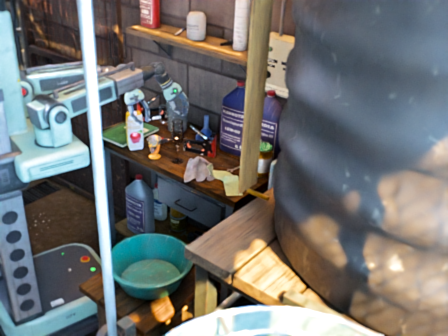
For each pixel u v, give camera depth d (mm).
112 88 2122
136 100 2333
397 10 916
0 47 1912
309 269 1323
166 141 2663
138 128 2530
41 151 1972
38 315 2335
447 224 998
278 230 1497
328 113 1105
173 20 2746
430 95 927
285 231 1424
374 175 1065
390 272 1117
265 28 1451
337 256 1196
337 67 1073
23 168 1895
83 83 2054
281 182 1436
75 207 3600
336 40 1037
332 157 1146
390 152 1004
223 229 1575
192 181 2335
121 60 2943
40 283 2531
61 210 3560
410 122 970
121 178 3376
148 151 2579
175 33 2623
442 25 870
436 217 1007
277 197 1438
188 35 2520
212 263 1433
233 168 2461
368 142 1032
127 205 2966
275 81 2341
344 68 1053
